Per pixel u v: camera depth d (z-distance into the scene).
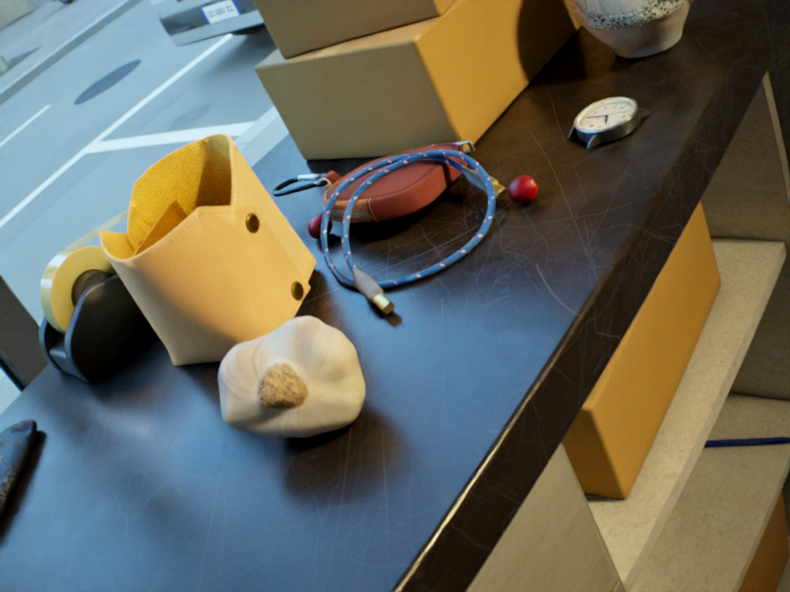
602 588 0.494
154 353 0.544
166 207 0.526
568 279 0.421
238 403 0.387
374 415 0.403
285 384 0.382
